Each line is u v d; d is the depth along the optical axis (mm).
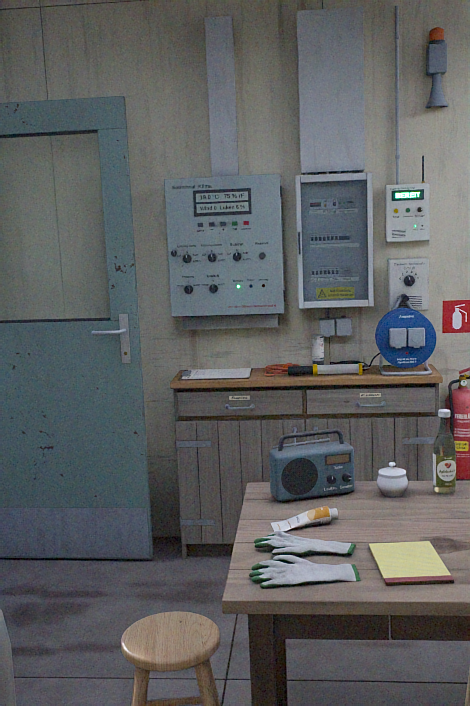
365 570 1848
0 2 3624
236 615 3192
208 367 3822
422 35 3488
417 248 3642
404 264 3561
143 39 3595
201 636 2160
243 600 1731
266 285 3520
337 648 2912
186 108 3628
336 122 3523
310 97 3515
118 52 3614
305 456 2284
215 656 2894
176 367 3836
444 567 1828
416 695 2616
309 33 3471
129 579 3538
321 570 1826
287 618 1796
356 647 2913
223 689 2696
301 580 1785
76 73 3646
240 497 3624
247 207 3466
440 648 2886
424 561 1863
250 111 3606
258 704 1822
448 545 1965
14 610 3303
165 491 3948
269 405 3540
